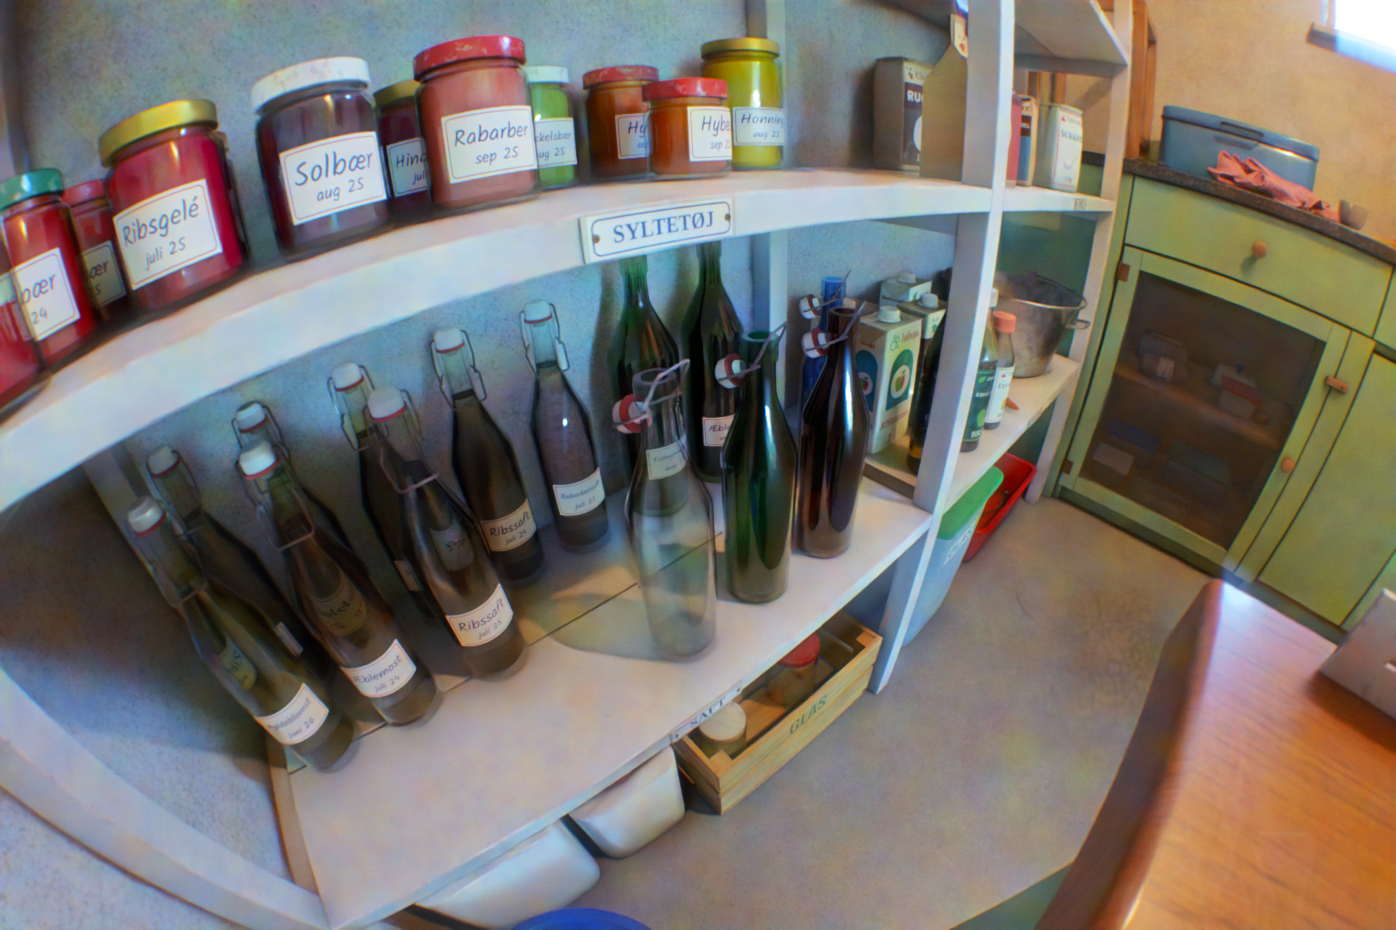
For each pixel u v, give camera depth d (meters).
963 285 0.462
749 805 0.690
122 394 0.093
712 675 0.438
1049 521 1.190
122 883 0.102
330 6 0.242
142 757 0.181
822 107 0.627
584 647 0.466
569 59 0.398
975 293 0.456
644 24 0.423
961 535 0.801
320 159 0.190
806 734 0.727
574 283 0.519
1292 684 0.078
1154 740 0.090
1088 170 0.855
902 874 0.573
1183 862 0.056
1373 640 0.062
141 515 0.195
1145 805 0.072
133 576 0.266
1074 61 0.712
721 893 0.574
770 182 0.296
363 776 0.335
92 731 0.145
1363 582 0.584
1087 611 0.935
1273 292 0.638
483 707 0.406
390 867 0.274
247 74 0.227
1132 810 0.075
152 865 0.119
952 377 0.516
